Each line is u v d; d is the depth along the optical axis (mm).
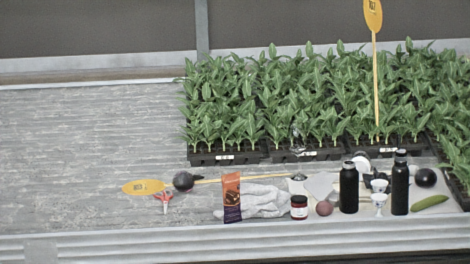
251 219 4327
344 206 4322
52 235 4201
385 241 4263
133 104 5532
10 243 4204
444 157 4665
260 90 5320
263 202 4334
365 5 4678
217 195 4537
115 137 5143
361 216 4318
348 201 4309
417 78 5340
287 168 4759
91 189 4629
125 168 4815
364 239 4258
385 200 4271
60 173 4789
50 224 4344
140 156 4930
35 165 4877
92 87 5777
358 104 5255
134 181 4681
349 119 4982
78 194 4588
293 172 4719
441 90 5109
